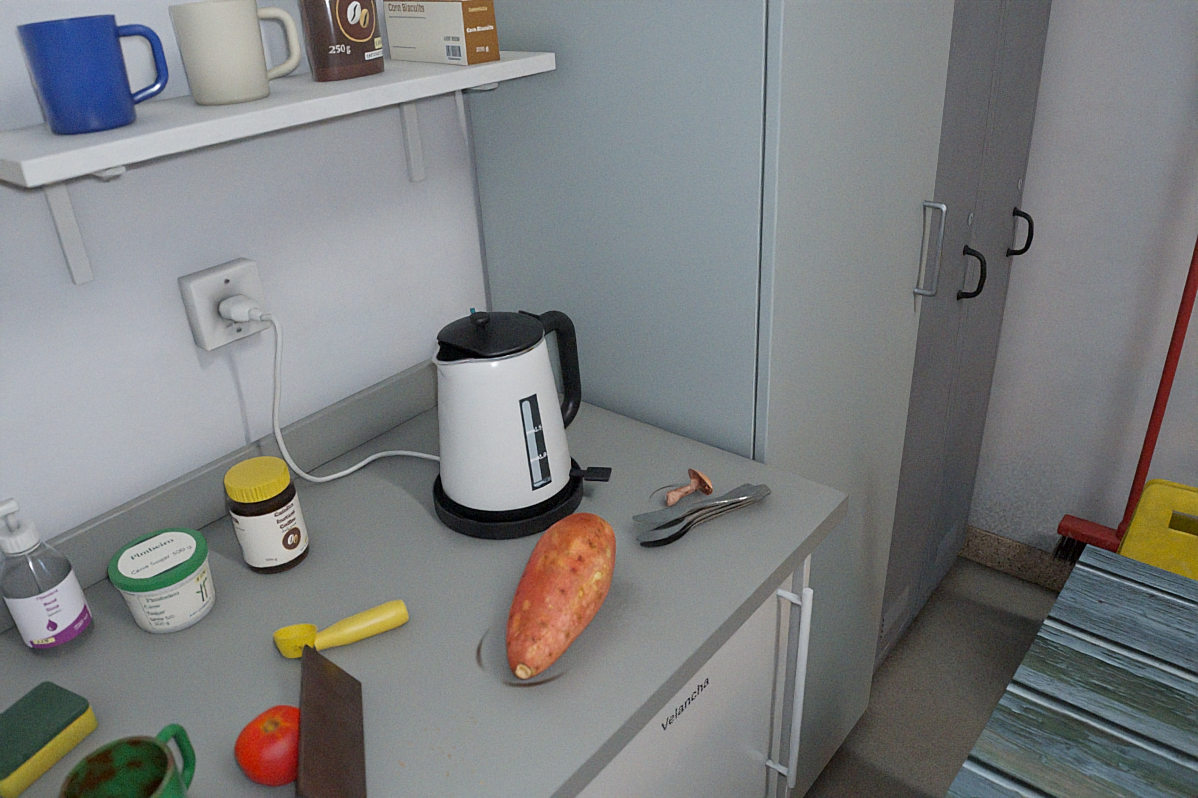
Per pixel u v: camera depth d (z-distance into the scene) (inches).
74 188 34.20
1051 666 36.81
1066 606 39.98
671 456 44.97
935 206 51.58
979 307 71.42
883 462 58.81
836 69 39.30
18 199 32.73
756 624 40.82
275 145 40.40
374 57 37.92
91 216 34.99
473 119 48.08
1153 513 60.14
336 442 46.25
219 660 33.49
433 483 42.29
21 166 25.81
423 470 45.03
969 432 79.52
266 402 43.69
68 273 34.88
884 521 62.52
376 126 44.35
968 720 72.63
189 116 31.15
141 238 36.80
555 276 48.77
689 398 45.90
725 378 43.83
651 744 35.66
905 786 67.38
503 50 44.72
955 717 73.01
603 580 33.26
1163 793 30.93
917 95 47.21
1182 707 34.32
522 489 39.01
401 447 47.20
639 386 47.91
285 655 32.96
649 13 38.43
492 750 29.15
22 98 31.90
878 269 49.22
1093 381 76.33
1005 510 86.68
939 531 80.58
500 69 39.33
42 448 35.85
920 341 61.89
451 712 30.71
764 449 44.09
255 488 36.12
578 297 48.25
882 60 42.73
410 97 36.03
